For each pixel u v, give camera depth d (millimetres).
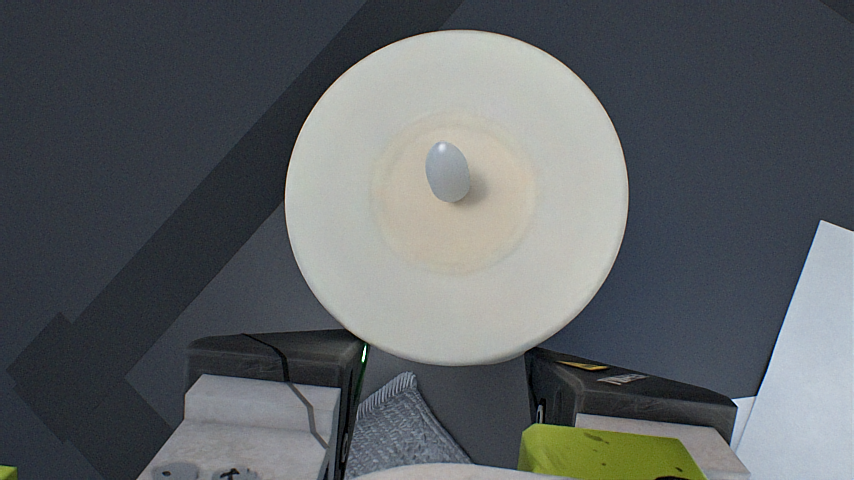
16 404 307
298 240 149
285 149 313
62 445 302
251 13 327
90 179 322
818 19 297
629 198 293
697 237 287
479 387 287
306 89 317
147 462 296
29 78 334
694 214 289
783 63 295
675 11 304
